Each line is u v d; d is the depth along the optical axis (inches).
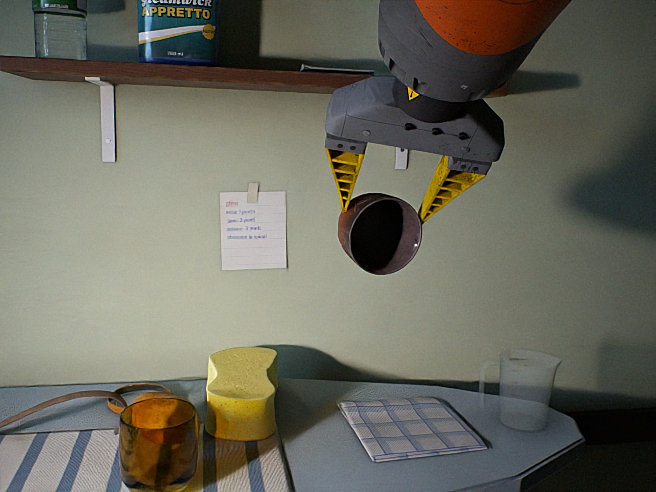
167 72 30.09
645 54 40.73
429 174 39.46
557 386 44.05
